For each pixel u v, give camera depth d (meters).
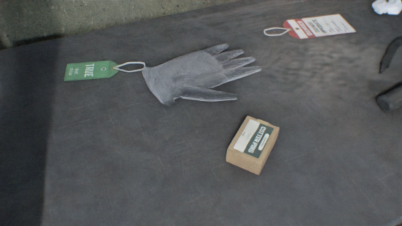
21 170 0.491
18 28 0.734
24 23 0.732
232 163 0.502
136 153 0.515
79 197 0.462
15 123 0.554
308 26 0.767
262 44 0.719
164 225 0.436
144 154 0.514
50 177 0.483
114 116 0.568
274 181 0.484
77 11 0.762
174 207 0.454
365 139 0.541
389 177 0.492
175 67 0.627
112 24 0.817
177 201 0.460
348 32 0.752
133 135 0.540
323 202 0.462
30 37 0.757
